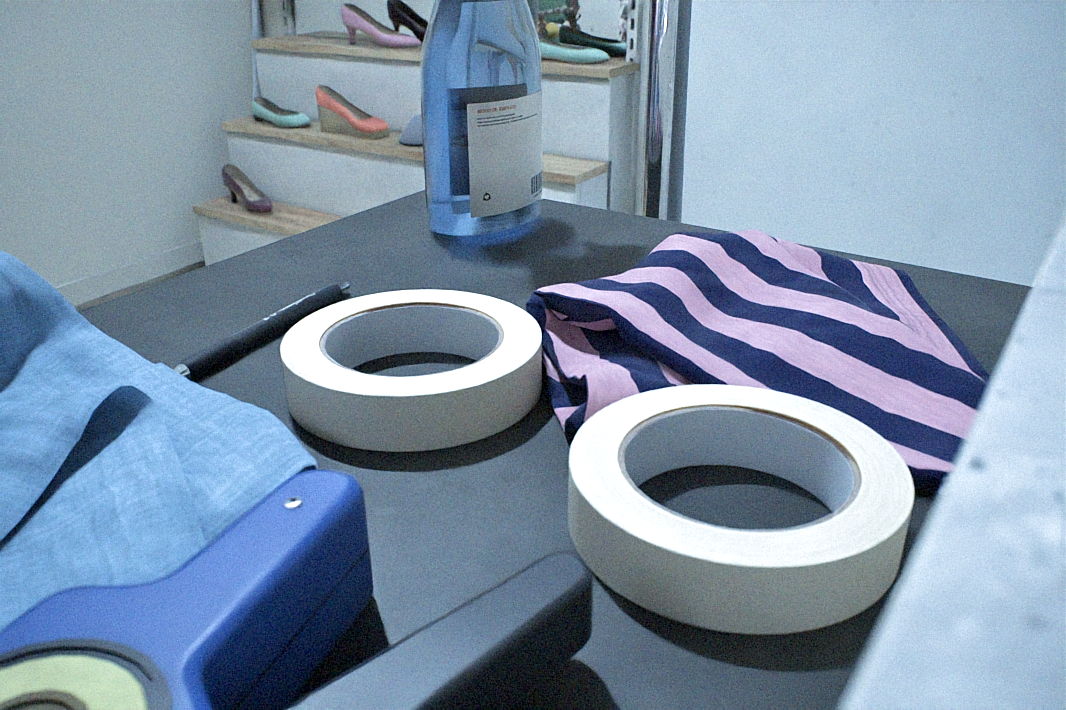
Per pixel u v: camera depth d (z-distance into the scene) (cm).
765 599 26.5
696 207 235.4
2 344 41.1
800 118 211.1
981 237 196.3
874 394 39.1
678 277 45.3
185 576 22.8
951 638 8.5
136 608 21.7
